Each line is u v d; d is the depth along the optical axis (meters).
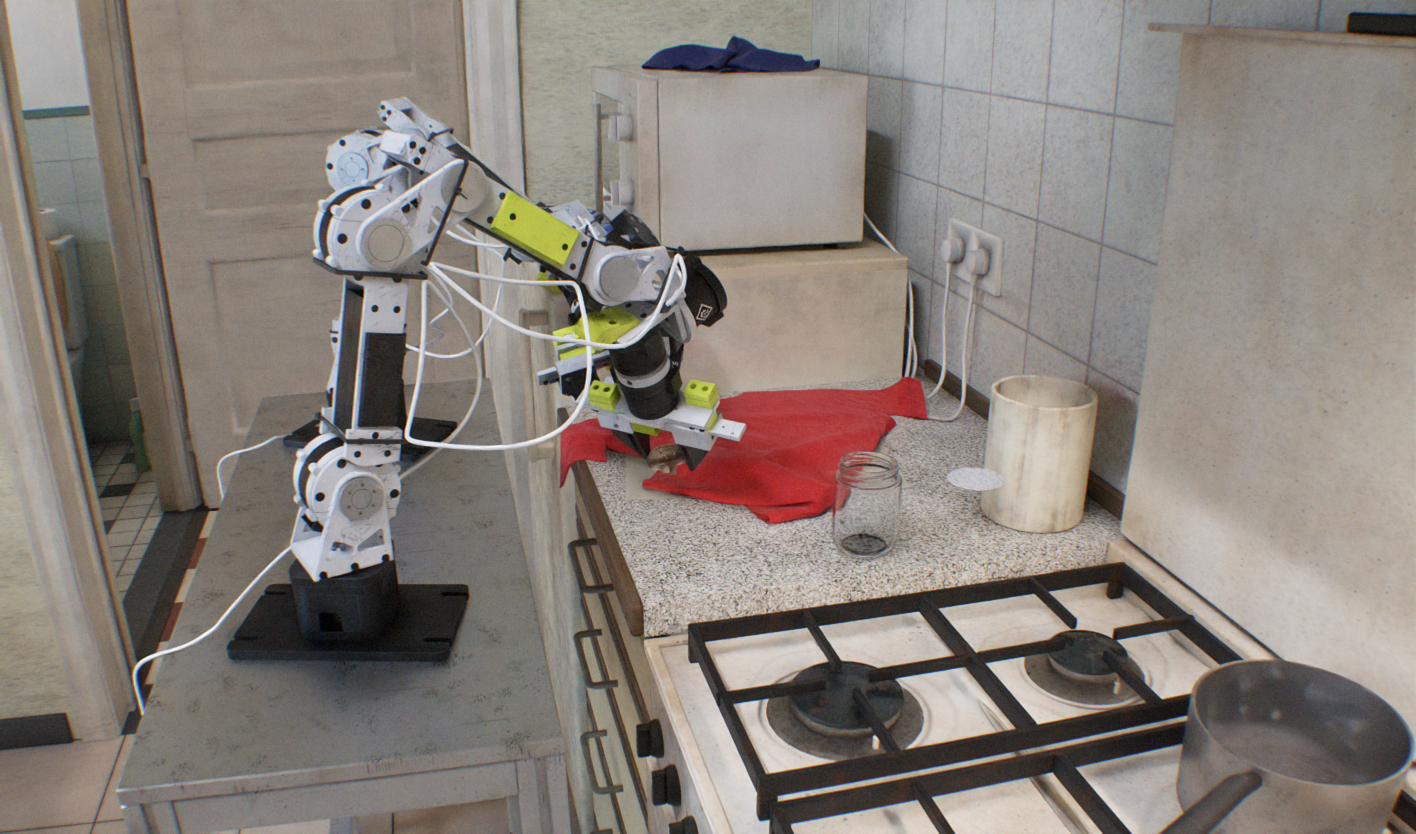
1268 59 0.894
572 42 2.034
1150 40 1.127
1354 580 0.859
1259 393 0.955
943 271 1.684
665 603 1.099
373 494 0.974
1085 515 1.275
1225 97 0.954
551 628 2.144
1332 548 0.881
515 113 2.039
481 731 0.892
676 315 1.121
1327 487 0.882
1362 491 0.844
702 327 1.645
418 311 3.343
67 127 3.541
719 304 1.153
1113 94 1.205
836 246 1.751
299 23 2.963
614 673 1.430
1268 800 0.708
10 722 2.225
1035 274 1.419
